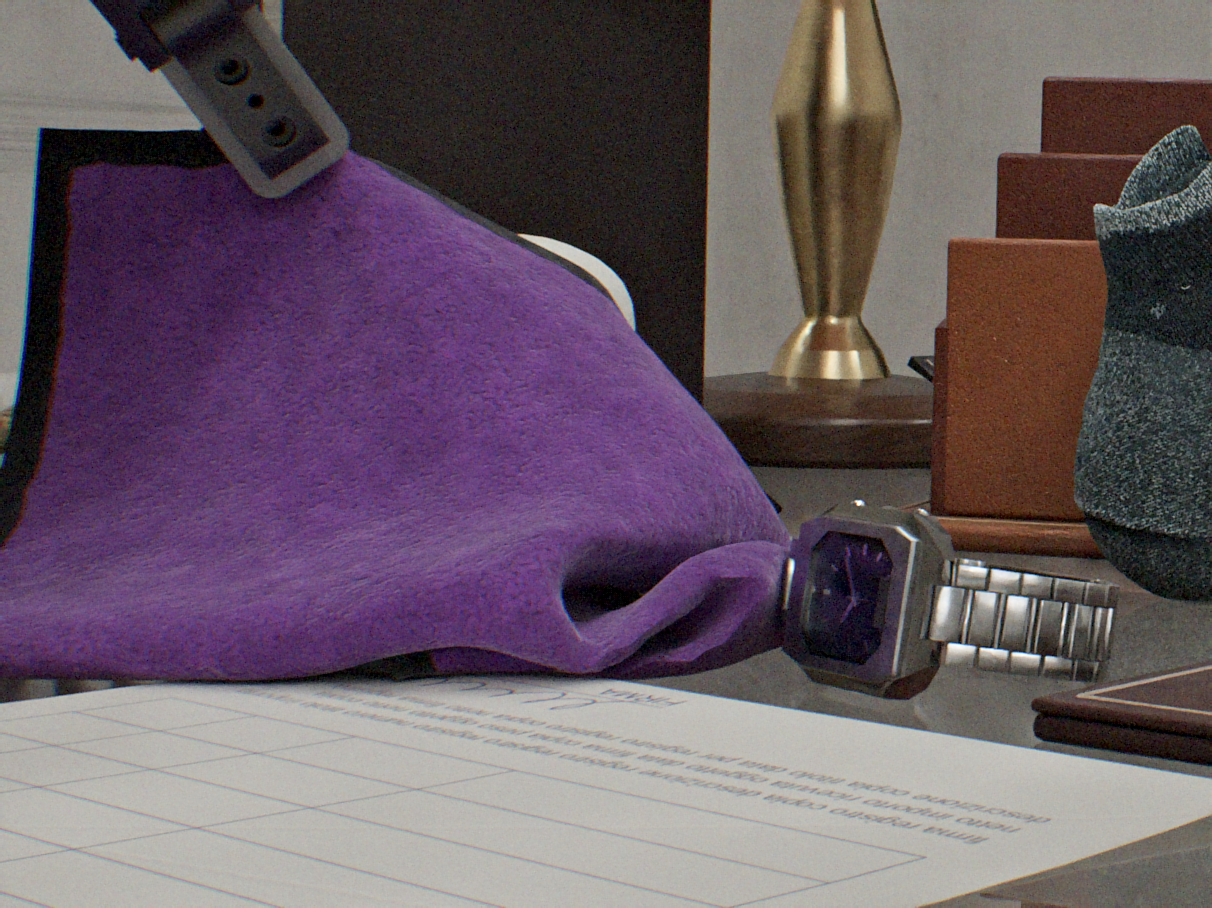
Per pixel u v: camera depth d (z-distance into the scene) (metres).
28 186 1.981
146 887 0.343
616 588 0.585
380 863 0.360
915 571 0.487
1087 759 0.429
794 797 0.406
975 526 0.730
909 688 0.489
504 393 0.533
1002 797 0.406
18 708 0.463
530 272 0.562
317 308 0.545
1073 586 0.490
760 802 0.403
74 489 0.536
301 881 0.349
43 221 0.551
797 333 1.036
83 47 2.015
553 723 0.458
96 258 0.551
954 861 0.369
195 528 0.523
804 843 0.378
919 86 2.685
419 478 0.523
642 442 0.532
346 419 0.533
